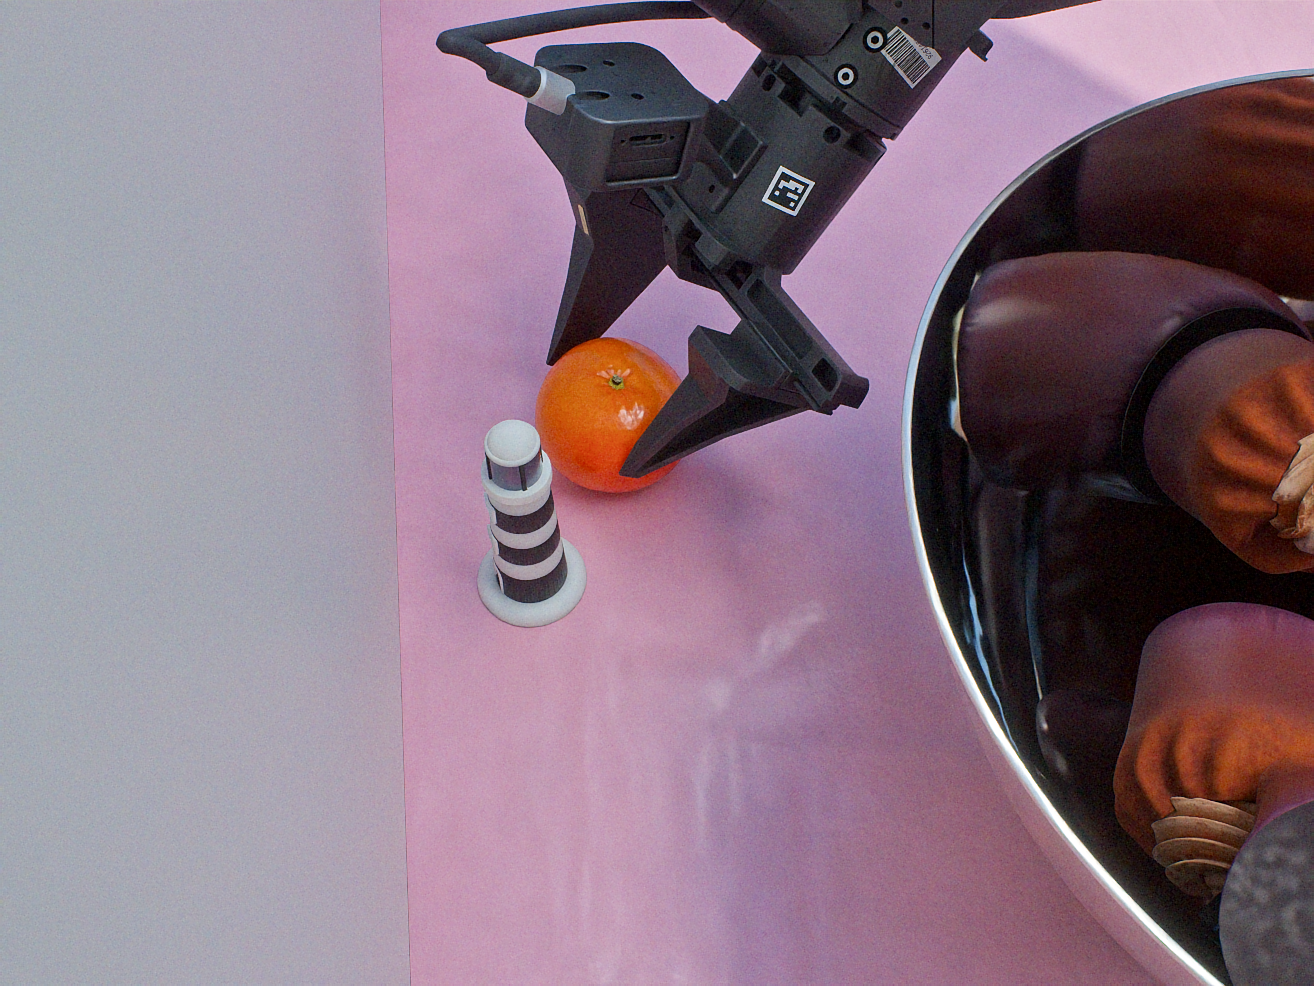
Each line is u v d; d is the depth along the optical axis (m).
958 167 0.648
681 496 0.535
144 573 0.200
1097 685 0.461
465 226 0.622
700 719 0.479
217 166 0.280
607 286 0.523
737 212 0.447
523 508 0.449
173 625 0.212
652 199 0.485
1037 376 0.427
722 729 0.477
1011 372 0.414
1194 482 0.417
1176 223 0.427
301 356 0.355
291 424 0.330
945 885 0.445
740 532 0.526
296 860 0.281
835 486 0.539
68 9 0.194
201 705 0.222
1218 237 0.436
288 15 0.398
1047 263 0.405
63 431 0.173
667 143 0.403
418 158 0.649
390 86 0.680
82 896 0.162
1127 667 0.469
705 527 0.527
